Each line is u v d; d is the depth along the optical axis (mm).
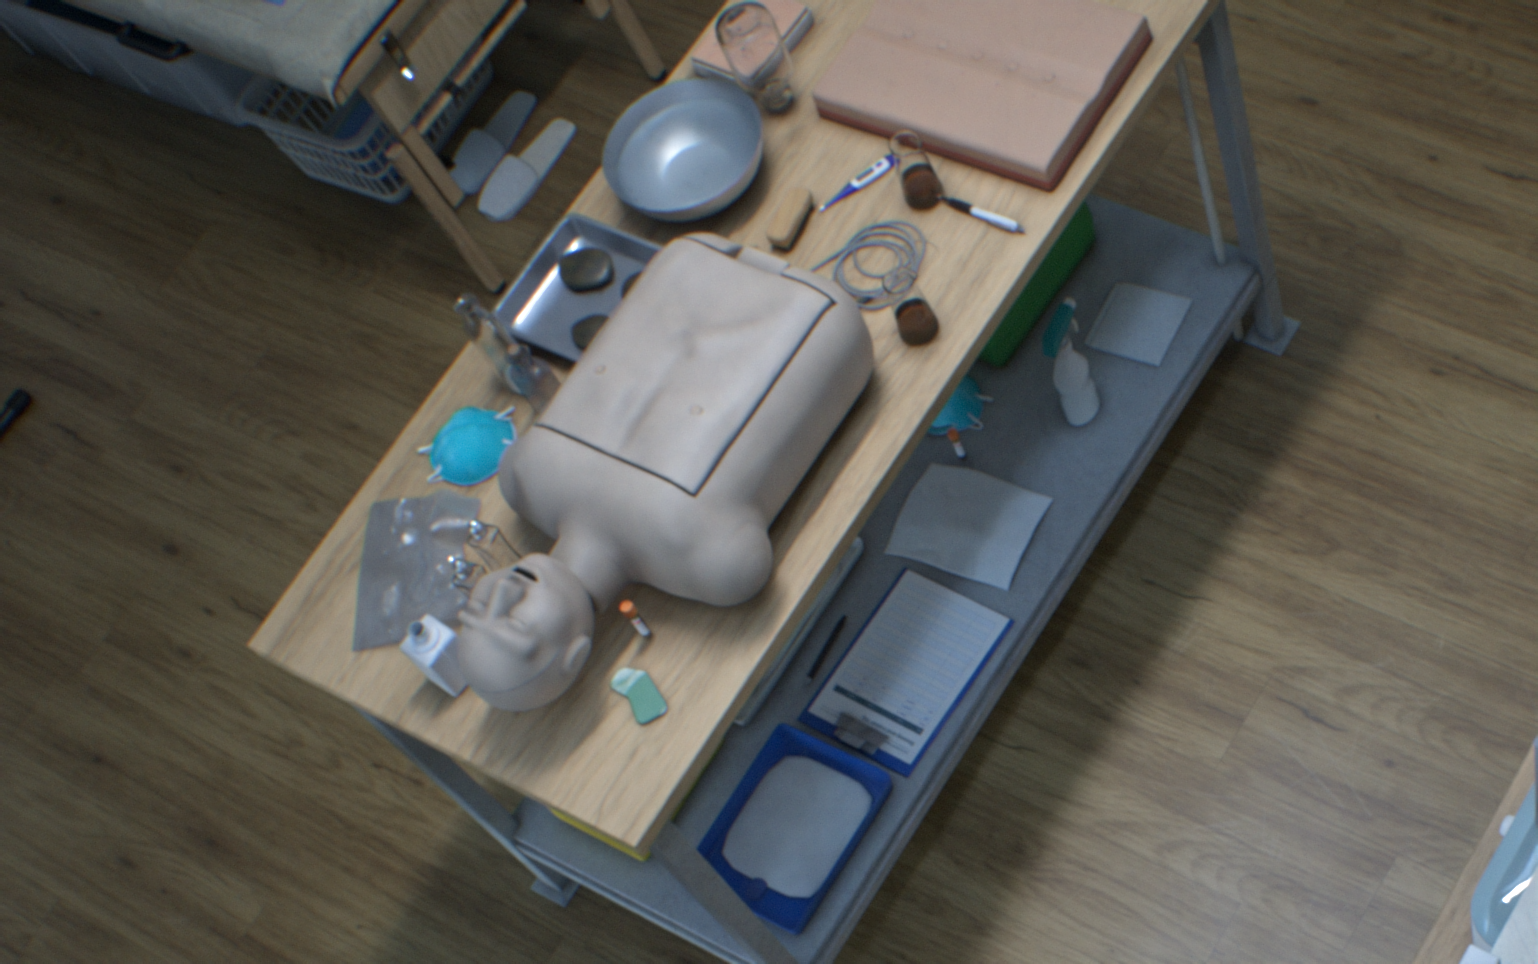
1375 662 3714
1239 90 3402
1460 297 3950
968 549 3646
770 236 3043
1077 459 3685
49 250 4546
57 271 4519
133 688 4095
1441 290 3961
